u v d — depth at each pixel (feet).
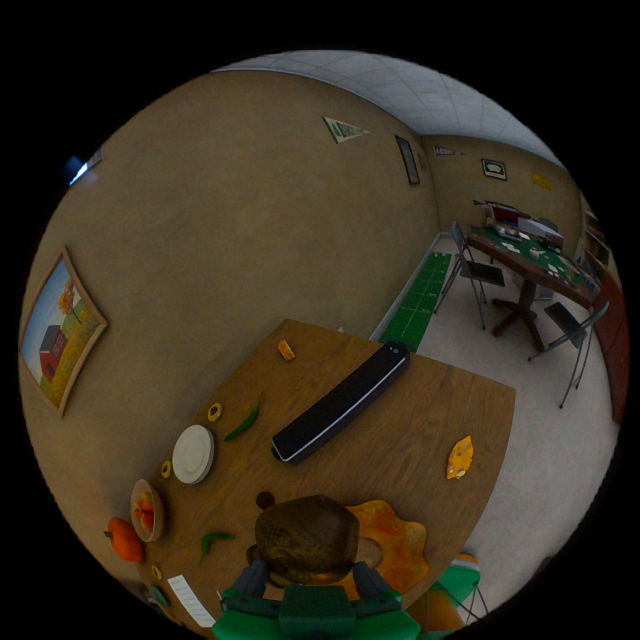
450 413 1.026
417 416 1.107
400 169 3.757
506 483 1.680
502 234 2.331
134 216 0.747
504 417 0.822
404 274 5.617
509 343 3.362
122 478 1.040
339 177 2.365
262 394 1.679
